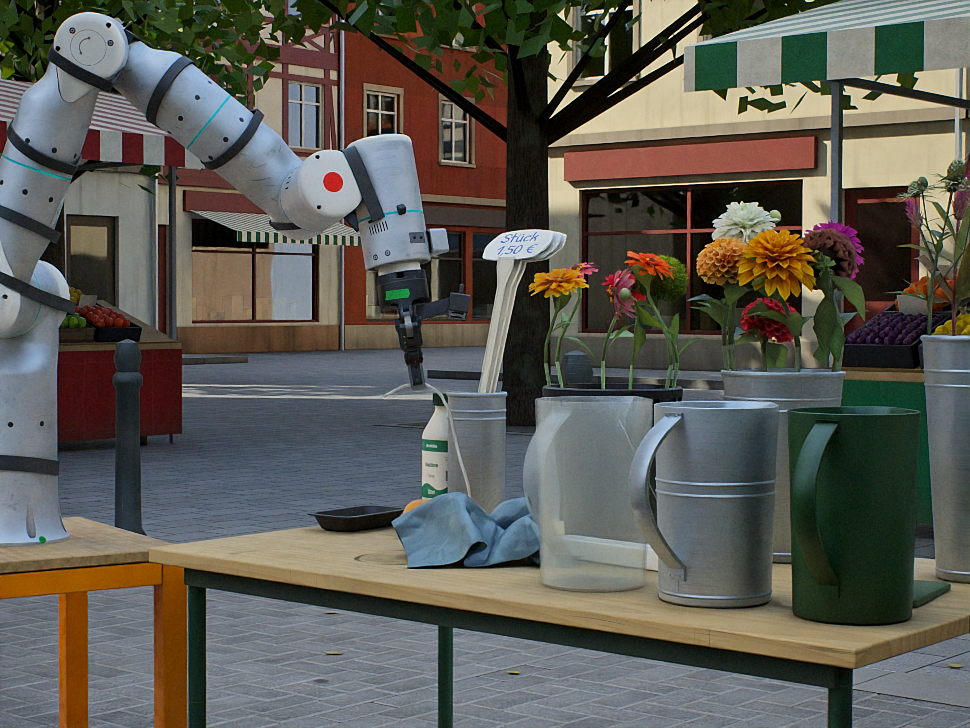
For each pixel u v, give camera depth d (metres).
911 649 1.842
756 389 2.305
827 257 2.281
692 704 4.787
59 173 2.565
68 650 2.935
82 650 2.948
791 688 5.002
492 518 2.339
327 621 6.015
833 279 2.278
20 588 2.476
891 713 4.687
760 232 2.295
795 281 2.271
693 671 5.219
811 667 1.820
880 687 5.003
